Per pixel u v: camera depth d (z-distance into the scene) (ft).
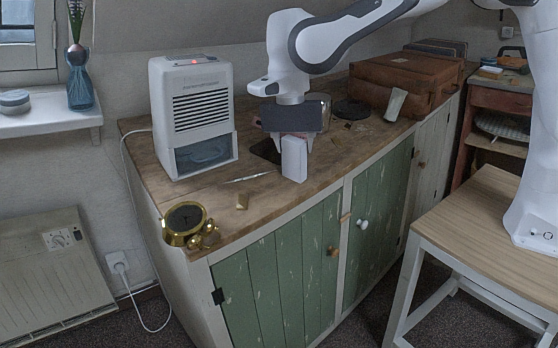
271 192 1.679
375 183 2.627
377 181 2.657
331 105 2.693
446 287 2.549
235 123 2.645
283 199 1.623
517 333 1.911
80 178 1.843
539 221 1.529
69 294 1.208
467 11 6.460
